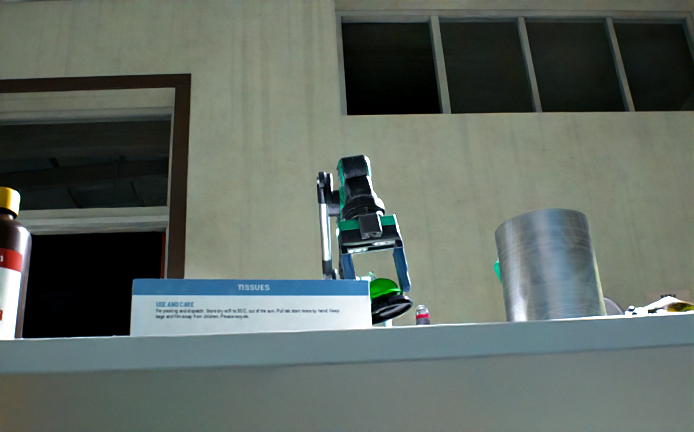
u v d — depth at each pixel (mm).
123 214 3498
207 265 3260
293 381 564
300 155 3496
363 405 656
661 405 755
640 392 685
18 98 3596
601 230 3421
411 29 4499
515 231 676
